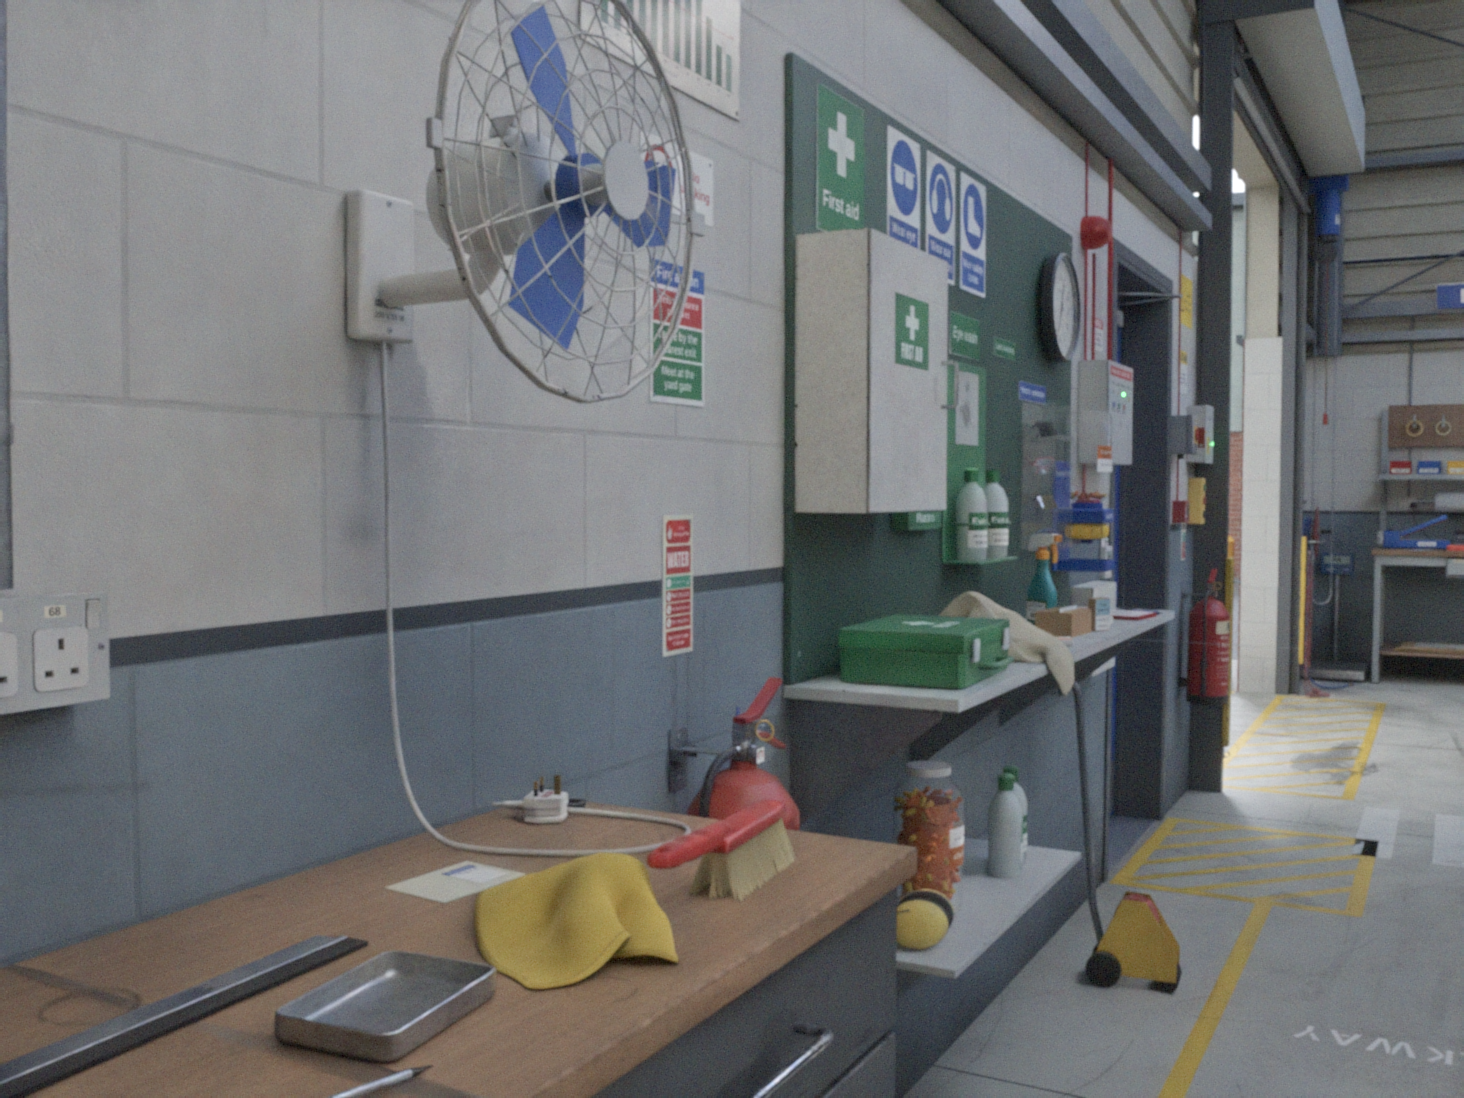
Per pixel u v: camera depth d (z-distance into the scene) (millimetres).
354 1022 917
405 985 987
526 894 1102
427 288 1310
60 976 1004
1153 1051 2982
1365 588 9279
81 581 1084
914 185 2641
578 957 1008
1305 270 8115
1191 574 5567
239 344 1220
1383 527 9163
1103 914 3967
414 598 1436
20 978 998
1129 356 5082
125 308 1114
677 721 1924
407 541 1424
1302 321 8184
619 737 1793
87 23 1072
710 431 1988
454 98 1470
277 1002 959
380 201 1340
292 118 1267
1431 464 8983
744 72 2053
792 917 1160
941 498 2429
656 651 1870
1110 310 4046
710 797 1833
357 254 1321
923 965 2115
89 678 1044
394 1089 820
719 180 1994
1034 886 2536
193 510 1180
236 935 1104
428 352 1445
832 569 2345
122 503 1116
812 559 2272
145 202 1127
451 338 1477
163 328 1147
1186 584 5470
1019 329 3287
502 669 1570
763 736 1905
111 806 1113
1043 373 3482
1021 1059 2946
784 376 2198
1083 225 3838
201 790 1194
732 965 1044
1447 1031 3067
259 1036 898
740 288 2059
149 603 1142
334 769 1338
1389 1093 2751
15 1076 815
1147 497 5070
